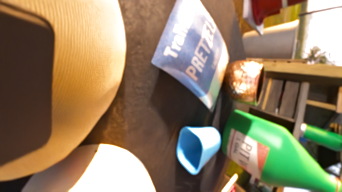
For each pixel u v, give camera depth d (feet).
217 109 0.940
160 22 0.503
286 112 2.129
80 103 0.188
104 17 0.207
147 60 0.503
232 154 0.986
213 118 0.926
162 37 0.477
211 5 0.682
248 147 0.835
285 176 0.618
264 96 2.663
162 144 0.644
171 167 0.729
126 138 0.508
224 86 0.888
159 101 0.580
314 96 7.477
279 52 3.133
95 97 0.225
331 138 1.522
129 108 0.493
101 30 0.203
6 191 0.257
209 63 0.560
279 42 3.066
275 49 3.216
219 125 1.020
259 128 0.828
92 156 0.361
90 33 0.177
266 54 3.548
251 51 4.035
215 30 0.556
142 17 0.450
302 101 1.953
